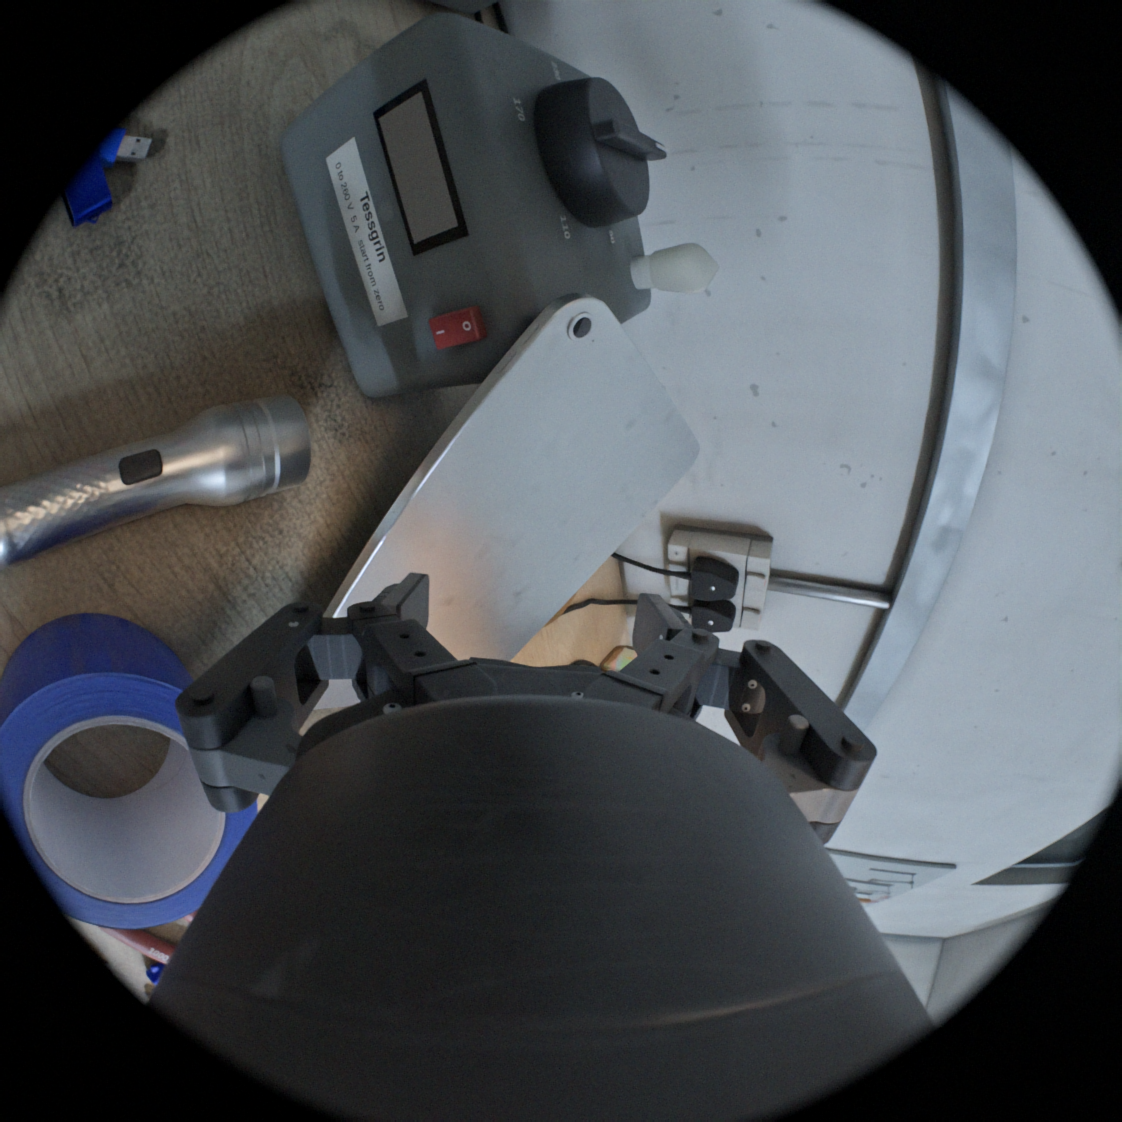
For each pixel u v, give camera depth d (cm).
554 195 14.9
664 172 28.8
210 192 11.8
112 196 7.8
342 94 10.2
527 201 13.6
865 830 81.3
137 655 10.5
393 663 8.0
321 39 11.5
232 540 17.8
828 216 25.0
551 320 13.6
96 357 10.2
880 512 39.1
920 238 21.7
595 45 21.6
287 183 15.1
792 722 7.8
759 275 31.5
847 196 22.9
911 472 34.7
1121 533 20.6
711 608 51.2
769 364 36.5
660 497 29.1
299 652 10.4
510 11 20.3
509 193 12.7
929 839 71.6
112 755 12.0
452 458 15.6
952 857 72.2
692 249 20.2
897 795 66.7
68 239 6.9
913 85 12.6
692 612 52.8
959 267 20.1
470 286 14.9
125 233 9.2
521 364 14.3
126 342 11.2
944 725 50.3
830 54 14.4
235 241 14.1
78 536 9.7
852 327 30.1
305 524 21.5
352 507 24.1
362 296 17.3
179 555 15.4
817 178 23.2
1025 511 28.6
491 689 7.1
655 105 24.5
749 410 40.5
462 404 30.9
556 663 50.2
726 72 19.7
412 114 10.4
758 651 11.3
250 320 16.3
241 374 16.7
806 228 26.6
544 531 23.2
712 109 22.8
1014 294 17.7
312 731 6.4
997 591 35.0
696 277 20.9
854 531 42.2
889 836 78.5
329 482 22.5
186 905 9.3
